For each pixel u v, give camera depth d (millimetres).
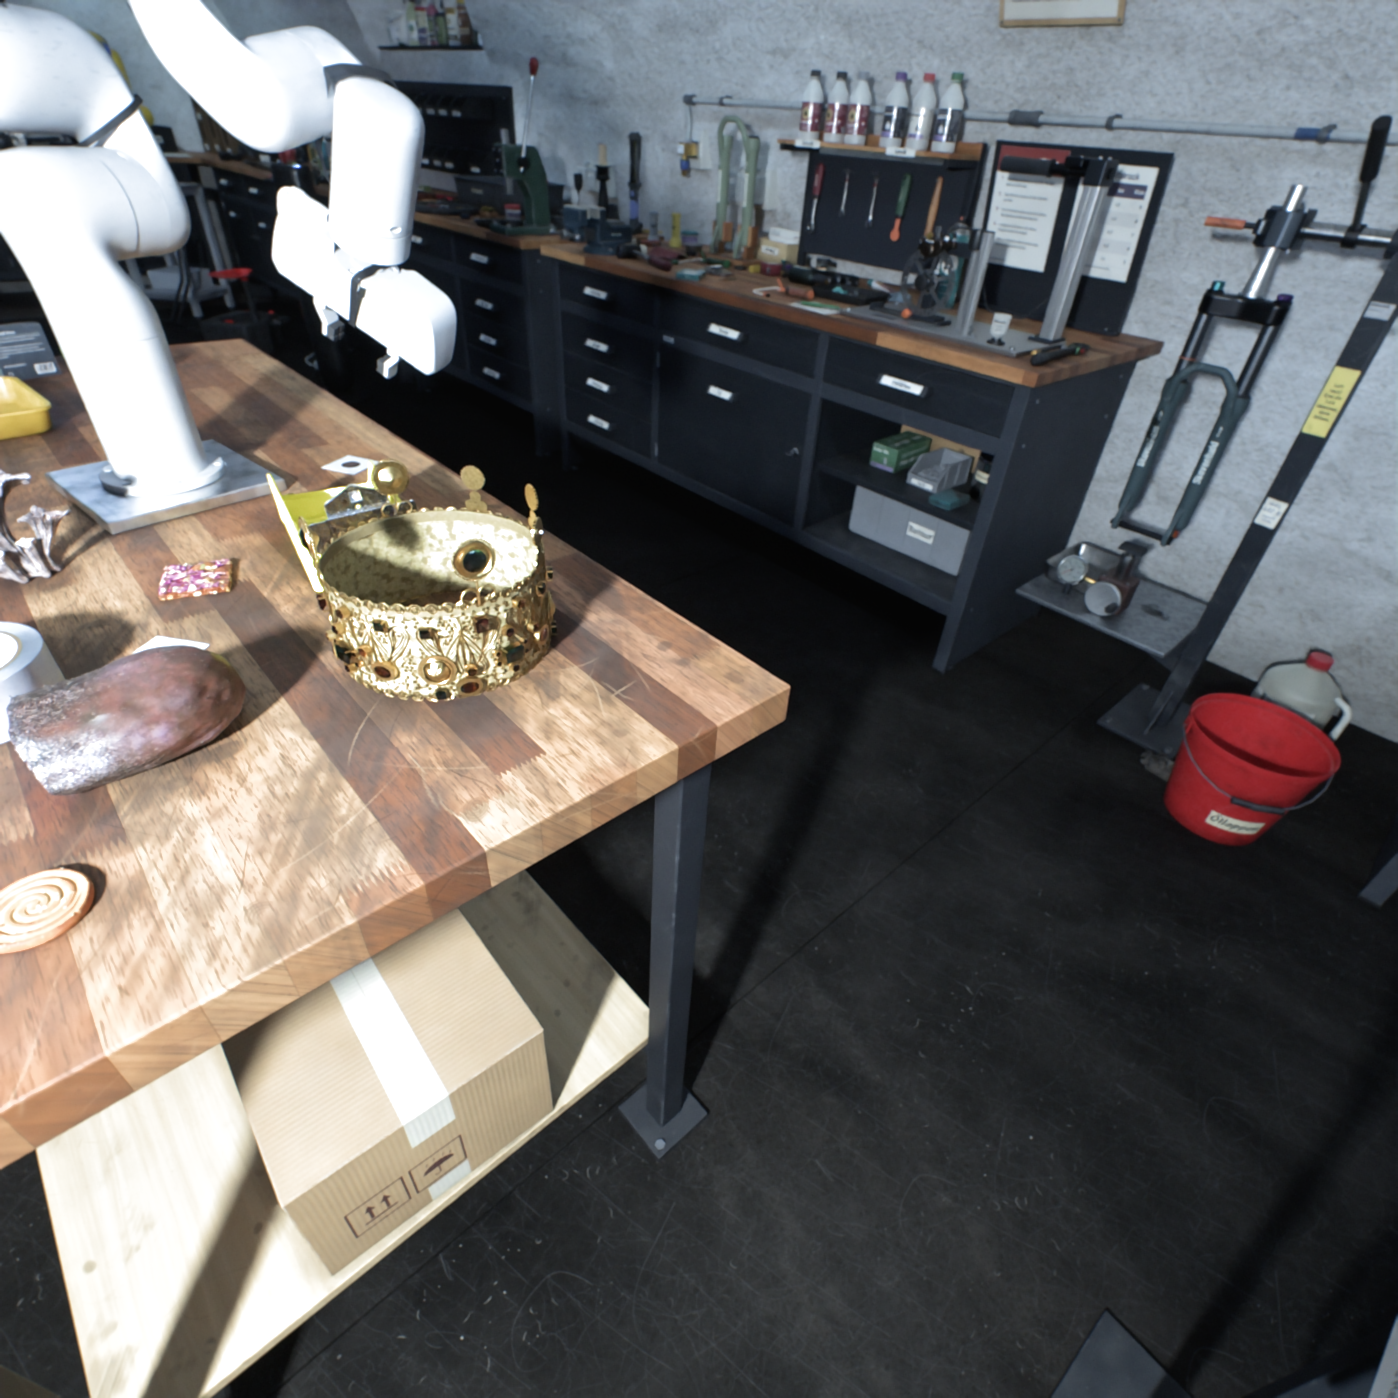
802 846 1643
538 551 615
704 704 635
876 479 2229
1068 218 2033
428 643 583
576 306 2805
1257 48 1665
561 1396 917
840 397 2104
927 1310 1006
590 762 569
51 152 701
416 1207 868
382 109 654
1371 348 1473
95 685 496
